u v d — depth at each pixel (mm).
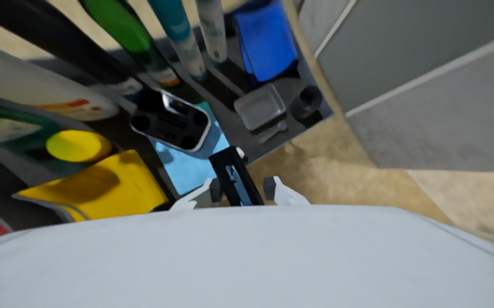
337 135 1456
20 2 215
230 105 409
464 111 946
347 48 1211
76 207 335
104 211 341
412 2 927
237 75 417
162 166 372
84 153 331
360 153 1479
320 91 376
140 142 369
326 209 64
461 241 56
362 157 1480
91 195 338
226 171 95
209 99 401
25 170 343
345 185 1435
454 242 56
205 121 379
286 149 1366
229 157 96
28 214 324
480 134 960
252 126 410
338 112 1472
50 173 346
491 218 1583
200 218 57
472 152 1015
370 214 63
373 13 1040
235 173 95
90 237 52
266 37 421
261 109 418
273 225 54
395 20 984
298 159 1379
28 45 1145
